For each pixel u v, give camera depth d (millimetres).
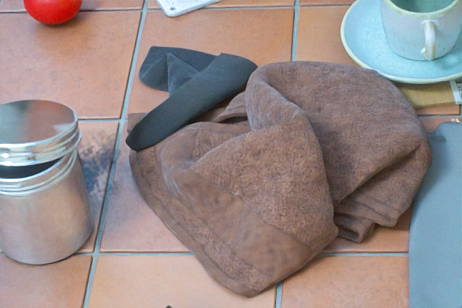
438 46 1137
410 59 1158
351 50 1156
